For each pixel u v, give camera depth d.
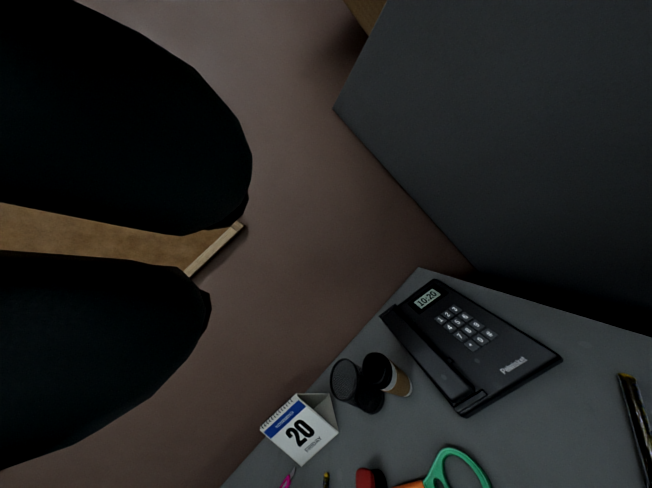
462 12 0.188
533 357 0.250
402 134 0.357
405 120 0.329
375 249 0.511
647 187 0.209
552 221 0.313
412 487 0.246
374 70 0.290
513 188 0.308
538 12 0.162
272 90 0.387
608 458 0.181
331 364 0.511
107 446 0.396
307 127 0.417
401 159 0.415
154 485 0.435
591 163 0.222
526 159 0.261
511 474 0.210
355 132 0.436
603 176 0.225
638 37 0.144
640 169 0.201
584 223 0.284
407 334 0.340
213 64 0.354
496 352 0.275
